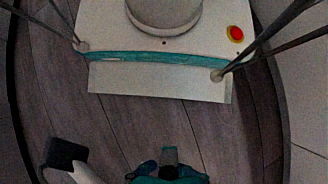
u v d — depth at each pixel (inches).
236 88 19.54
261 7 11.51
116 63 16.09
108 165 23.47
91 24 11.69
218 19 10.29
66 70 22.50
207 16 10.39
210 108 20.43
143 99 21.49
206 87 15.20
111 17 11.41
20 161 21.16
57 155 2.58
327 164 6.64
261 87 18.86
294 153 13.71
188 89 15.48
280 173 19.67
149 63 15.66
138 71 15.91
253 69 18.75
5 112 19.63
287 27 9.20
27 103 24.48
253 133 19.87
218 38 10.54
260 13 12.32
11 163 18.79
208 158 21.29
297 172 12.85
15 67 24.13
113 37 11.61
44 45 22.58
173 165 3.93
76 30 11.93
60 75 22.75
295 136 13.26
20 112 25.08
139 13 8.48
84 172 2.80
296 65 10.27
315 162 8.95
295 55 9.86
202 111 20.63
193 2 6.62
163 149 5.29
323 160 7.45
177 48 11.11
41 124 24.46
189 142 21.38
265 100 18.98
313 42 6.47
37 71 23.34
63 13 21.41
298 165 12.69
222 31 10.39
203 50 10.85
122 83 16.27
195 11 8.17
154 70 15.69
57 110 23.56
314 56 7.03
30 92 24.08
